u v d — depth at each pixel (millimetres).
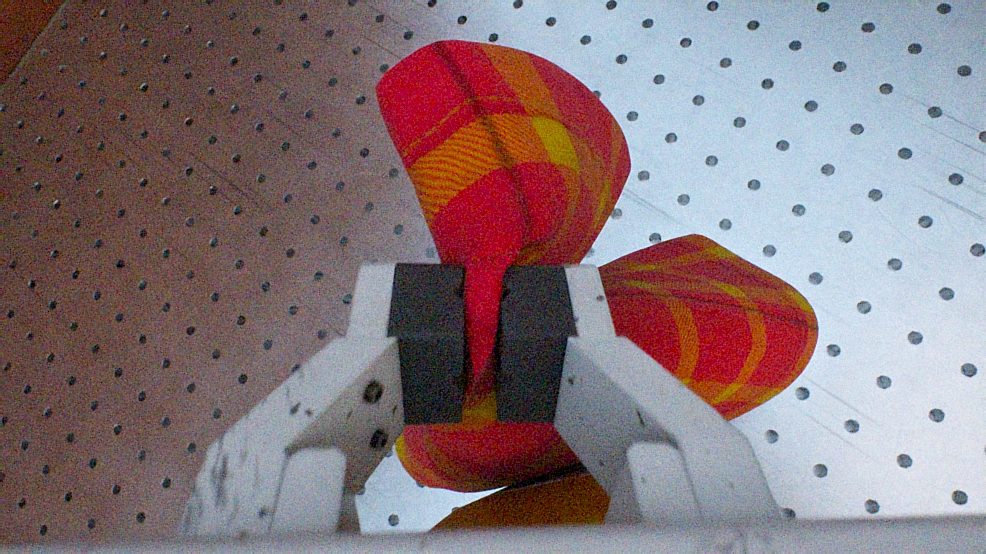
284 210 388
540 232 93
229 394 372
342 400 69
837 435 290
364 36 399
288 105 402
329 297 368
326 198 382
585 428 83
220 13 432
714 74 338
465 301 85
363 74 393
